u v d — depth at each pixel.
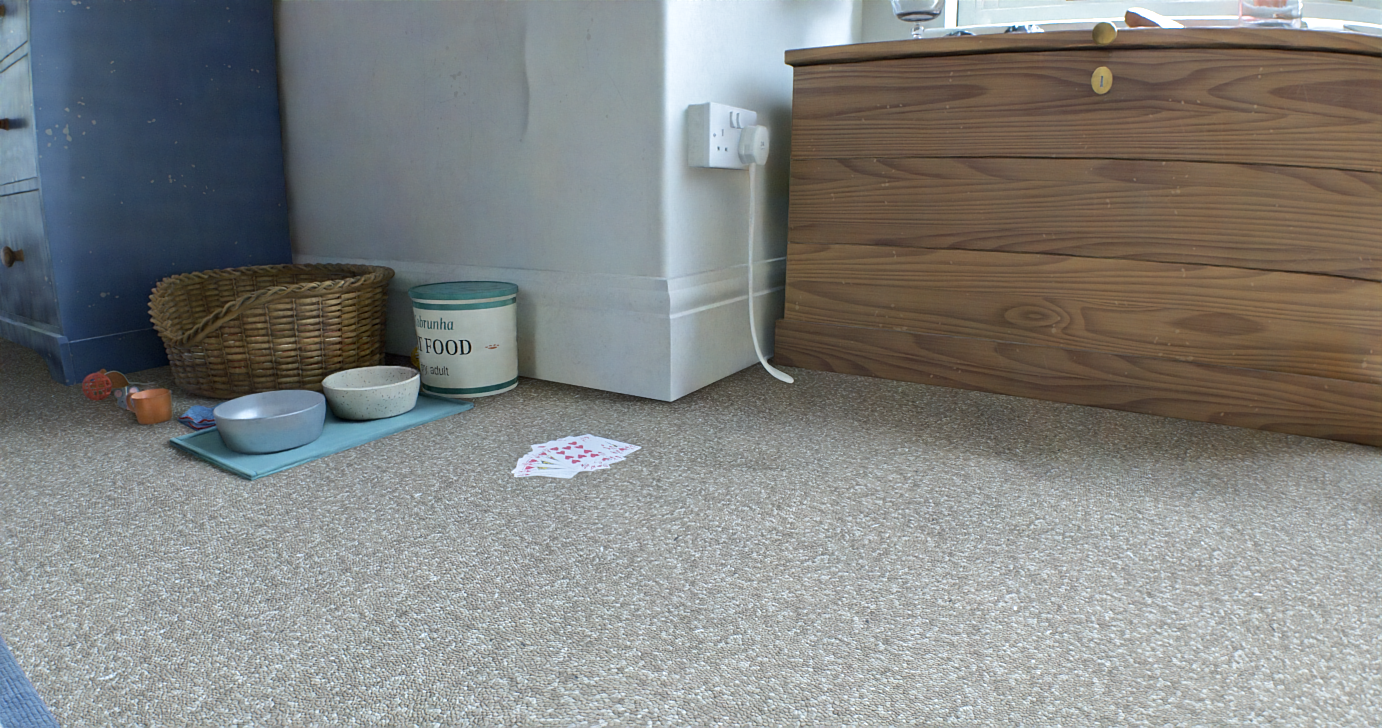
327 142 1.308
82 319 1.088
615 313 1.007
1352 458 0.746
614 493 0.686
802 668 0.430
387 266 1.268
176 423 0.891
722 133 0.989
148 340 1.179
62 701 0.372
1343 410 0.793
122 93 1.086
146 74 1.113
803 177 1.121
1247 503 0.642
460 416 0.926
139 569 0.528
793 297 1.173
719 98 1.037
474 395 1.012
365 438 0.823
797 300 1.170
